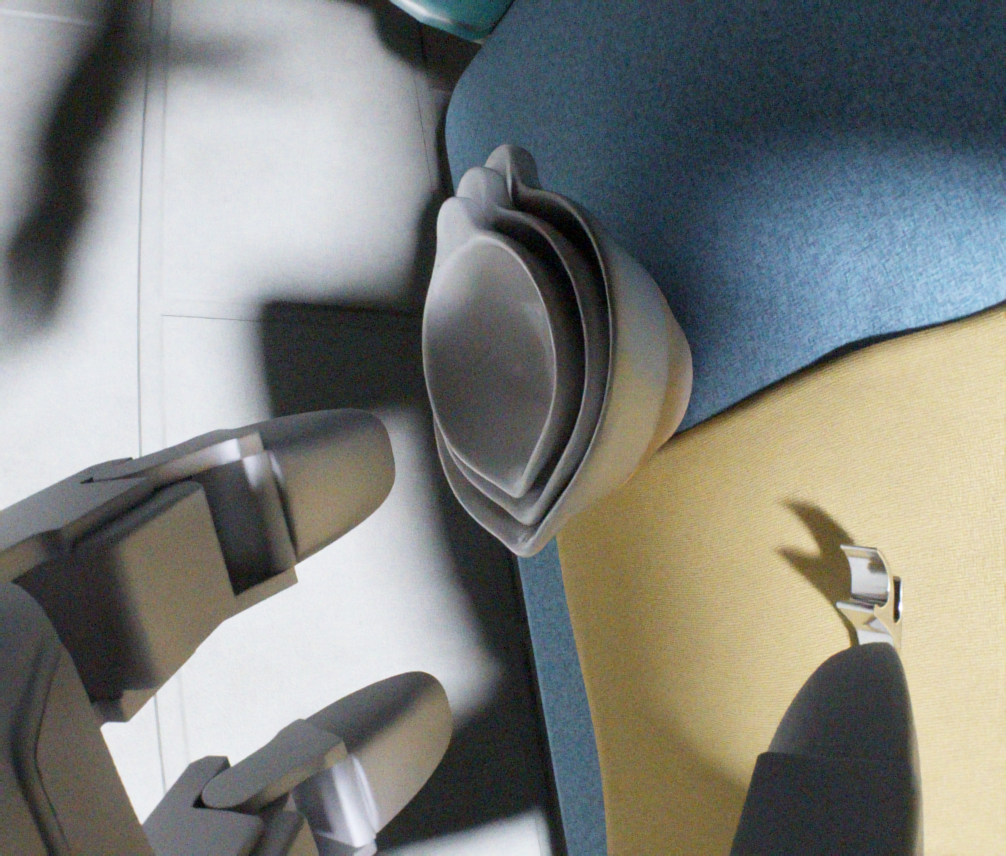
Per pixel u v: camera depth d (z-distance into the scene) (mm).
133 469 107
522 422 258
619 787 273
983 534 163
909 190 181
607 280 196
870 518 191
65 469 365
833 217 201
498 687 443
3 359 365
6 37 420
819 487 205
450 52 611
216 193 460
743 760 224
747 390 229
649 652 263
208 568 102
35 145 409
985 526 163
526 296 254
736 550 231
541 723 448
